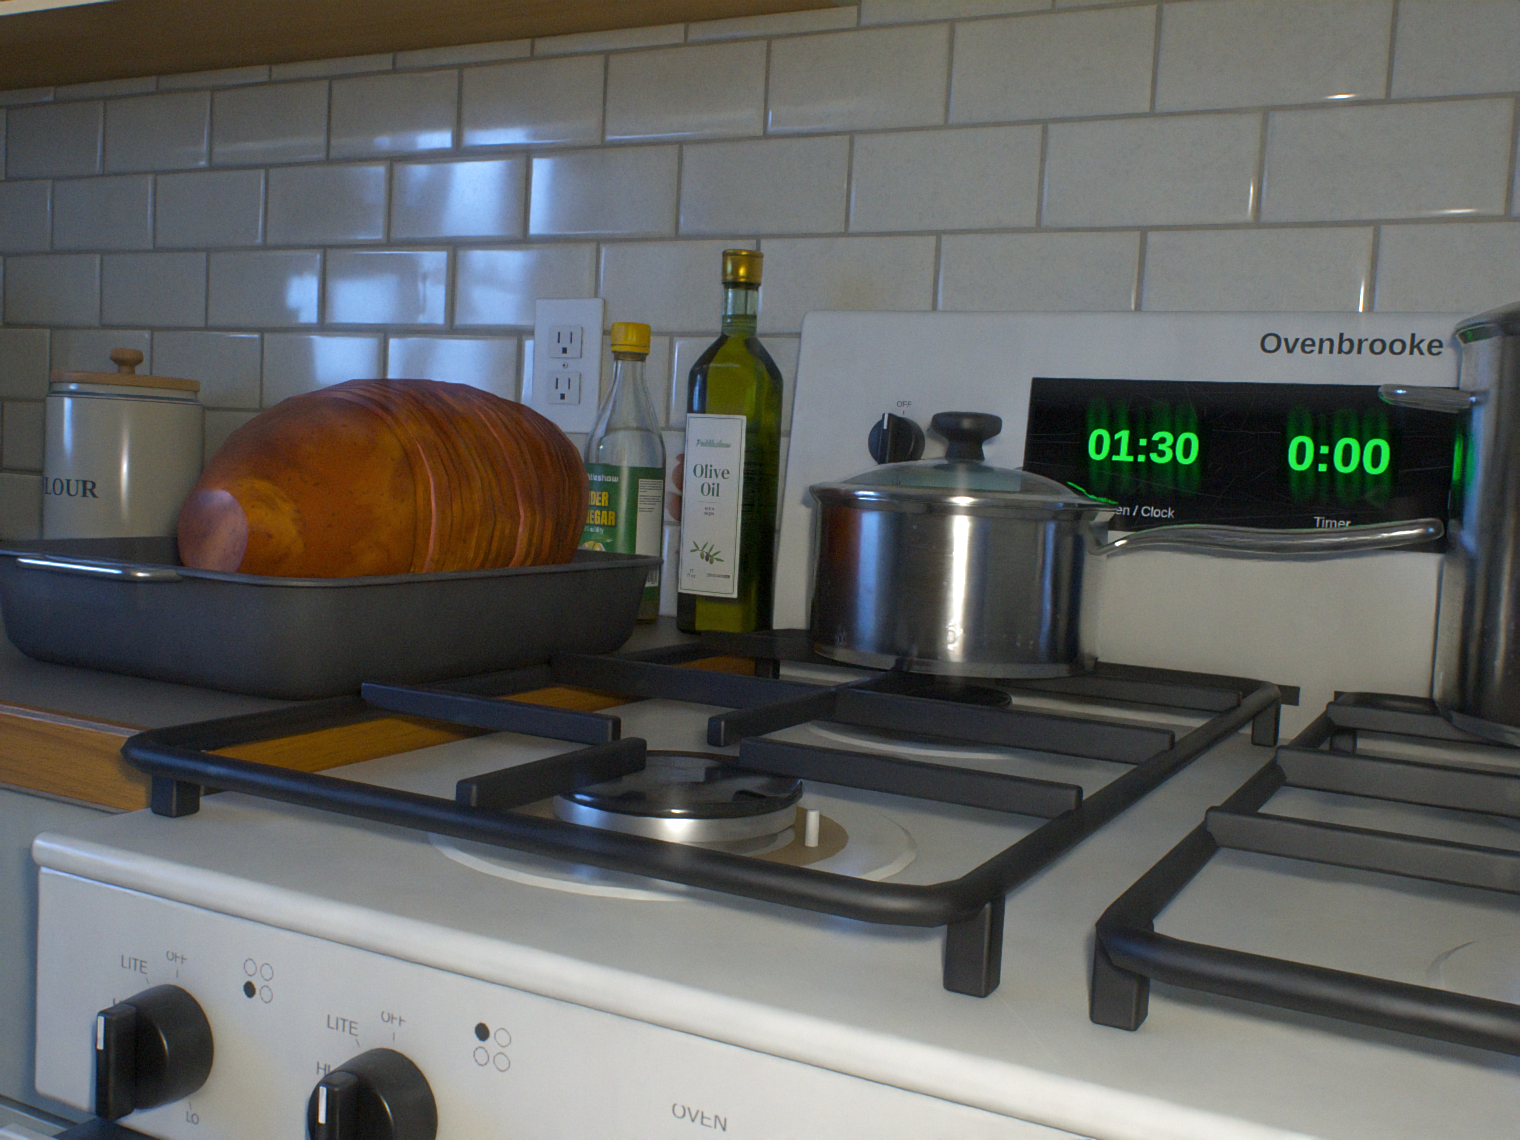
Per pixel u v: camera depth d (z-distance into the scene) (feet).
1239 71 3.358
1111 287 3.513
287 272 4.705
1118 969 1.374
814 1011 1.385
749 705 2.503
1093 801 1.810
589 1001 1.471
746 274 3.675
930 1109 1.320
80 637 2.648
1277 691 2.944
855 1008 1.398
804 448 3.575
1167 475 3.176
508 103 4.285
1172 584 3.160
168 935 1.759
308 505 2.679
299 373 4.698
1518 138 3.114
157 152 4.947
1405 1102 1.250
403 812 1.638
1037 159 3.583
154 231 4.978
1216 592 3.118
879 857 1.919
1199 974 1.246
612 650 3.265
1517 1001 1.504
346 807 1.680
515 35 4.234
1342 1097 1.254
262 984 1.692
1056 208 3.563
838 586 2.756
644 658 2.942
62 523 4.444
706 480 3.677
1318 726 2.478
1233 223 3.384
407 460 2.841
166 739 1.928
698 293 4.025
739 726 2.140
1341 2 3.255
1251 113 3.353
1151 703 2.728
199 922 1.735
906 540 2.650
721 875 1.456
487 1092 1.549
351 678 2.529
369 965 1.617
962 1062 1.297
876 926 1.651
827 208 3.840
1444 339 2.953
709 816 1.861
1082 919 1.719
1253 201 3.358
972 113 3.649
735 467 3.641
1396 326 2.995
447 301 4.417
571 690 2.895
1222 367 3.144
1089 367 3.273
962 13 3.652
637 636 3.637
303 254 4.671
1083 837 1.740
